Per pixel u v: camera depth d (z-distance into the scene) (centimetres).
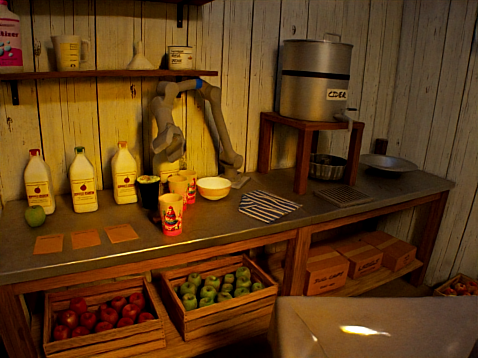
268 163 180.3
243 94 167.2
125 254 98.8
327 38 179.7
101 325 121.6
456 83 176.8
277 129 183.0
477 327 81.0
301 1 164.7
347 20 182.5
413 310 83.6
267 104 175.2
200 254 116.6
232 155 157.8
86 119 135.9
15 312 89.6
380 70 206.8
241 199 142.6
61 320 122.0
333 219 143.8
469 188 177.6
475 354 76.8
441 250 197.7
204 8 143.7
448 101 183.1
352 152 163.1
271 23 161.2
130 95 141.4
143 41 136.6
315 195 153.1
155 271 175.4
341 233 237.8
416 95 202.4
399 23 202.2
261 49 163.4
